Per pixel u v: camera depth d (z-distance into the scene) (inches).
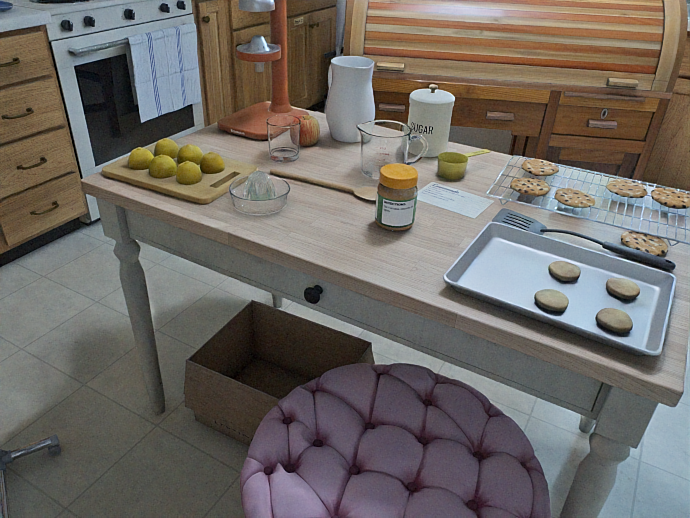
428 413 44.05
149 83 96.20
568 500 39.33
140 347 59.15
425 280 37.83
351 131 57.33
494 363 37.17
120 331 77.10
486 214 46.06
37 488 56.70
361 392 45.62
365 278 37.80
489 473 39.51
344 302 41.60
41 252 92.95
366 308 40.75
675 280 37.03
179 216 44.34
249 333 70.35
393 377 47.52
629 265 38.78
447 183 50.83
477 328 34.69
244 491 38.59
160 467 59.22
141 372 70.72
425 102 52.96
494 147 116.39
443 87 76.17
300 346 68.44
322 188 49.14
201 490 57.11
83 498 55.94
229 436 62.70
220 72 114.30
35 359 72.04
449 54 74.51
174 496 56.45
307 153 55.64
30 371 70.24
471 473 39.46
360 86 55.38
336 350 65.86
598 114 75.46
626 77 72.37
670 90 72.42
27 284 85.43
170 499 56.16
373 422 44.19
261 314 68.91
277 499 37.41
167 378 70.00
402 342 40.60
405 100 78.24
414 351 75.62
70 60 85.21
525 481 39.09
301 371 70.61
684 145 98.81
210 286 86.51
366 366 48.19
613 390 32.69
